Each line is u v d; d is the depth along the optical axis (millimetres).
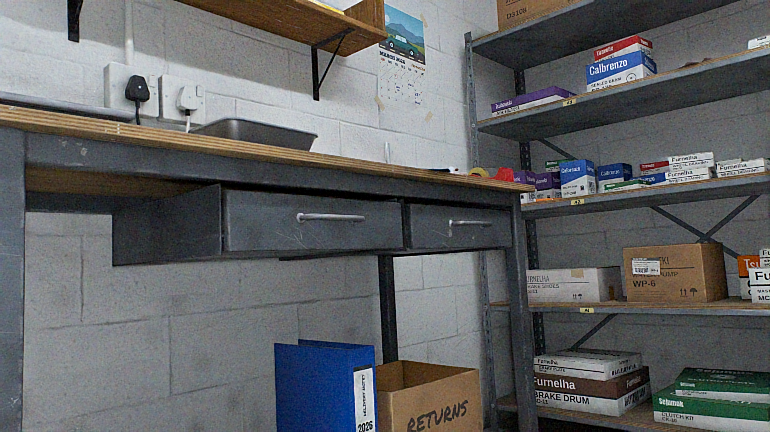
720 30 2190
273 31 1708
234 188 1232
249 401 1538
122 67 1333
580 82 2568
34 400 1175
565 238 2592
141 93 1333
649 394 2241
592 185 2163
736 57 1741
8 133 677
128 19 1376
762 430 1701
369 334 1897
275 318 1627
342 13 1674
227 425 1484
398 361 1724
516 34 2309
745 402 1773
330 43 1818
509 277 1538
